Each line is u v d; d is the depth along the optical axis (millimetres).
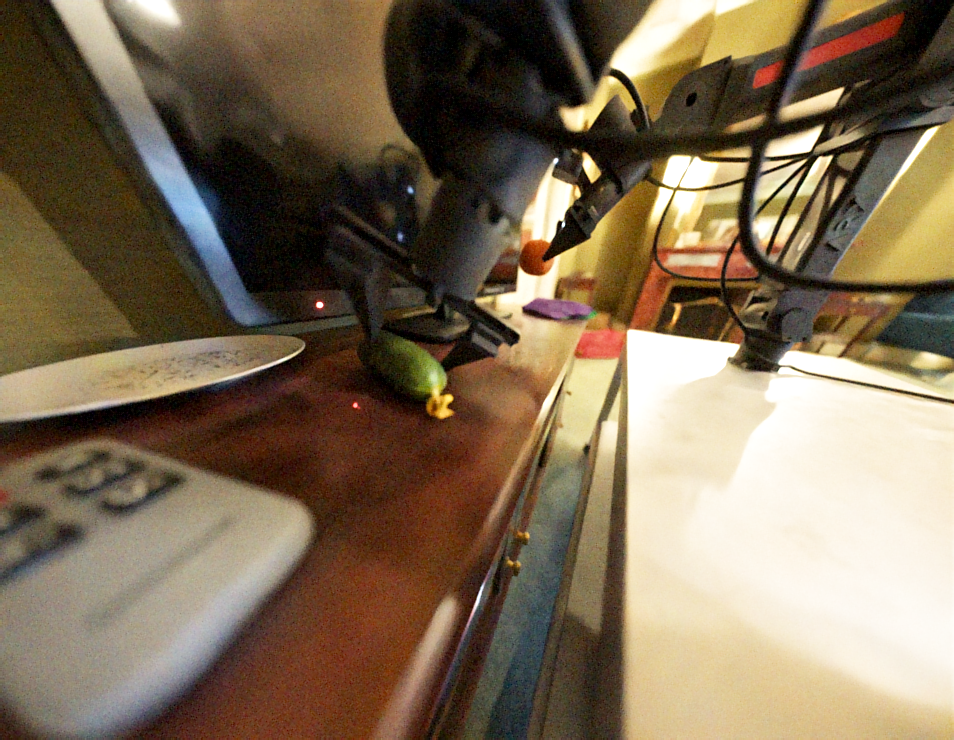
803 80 247
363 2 203
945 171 1746
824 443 213
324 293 231
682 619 98
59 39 109
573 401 1319
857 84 271
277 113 173
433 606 72
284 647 63
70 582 61
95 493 84
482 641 345
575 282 2314
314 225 210
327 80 194
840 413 265
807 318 331
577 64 95
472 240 125
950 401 295
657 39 2017
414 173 293
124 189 234
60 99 199
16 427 142
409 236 309
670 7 1803
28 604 57
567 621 328
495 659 420
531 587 519
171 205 141
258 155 169
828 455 198
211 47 141
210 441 136
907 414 268
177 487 88
